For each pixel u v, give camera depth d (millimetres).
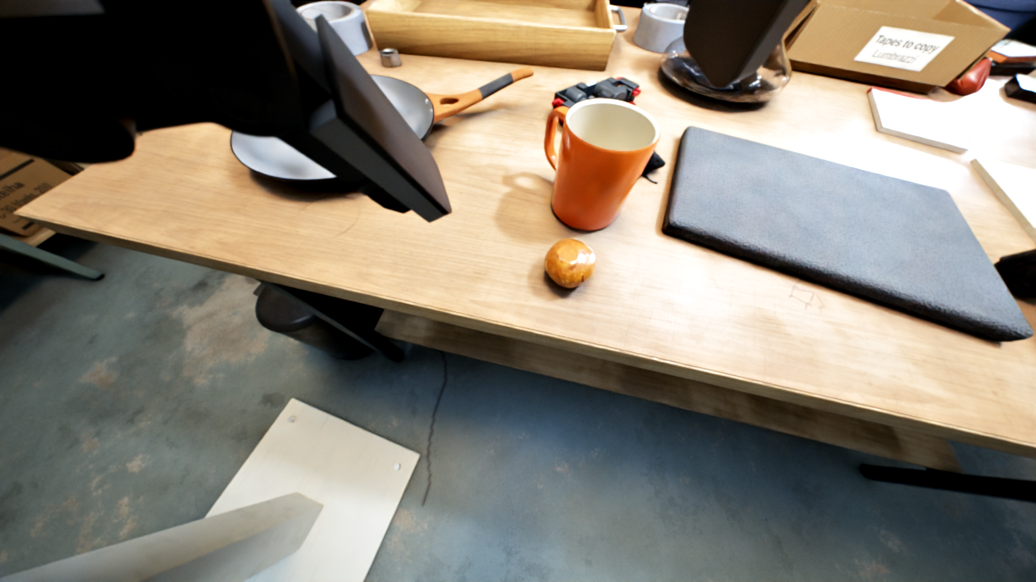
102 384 901
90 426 839
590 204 240
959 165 358
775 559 738
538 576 705
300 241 255
